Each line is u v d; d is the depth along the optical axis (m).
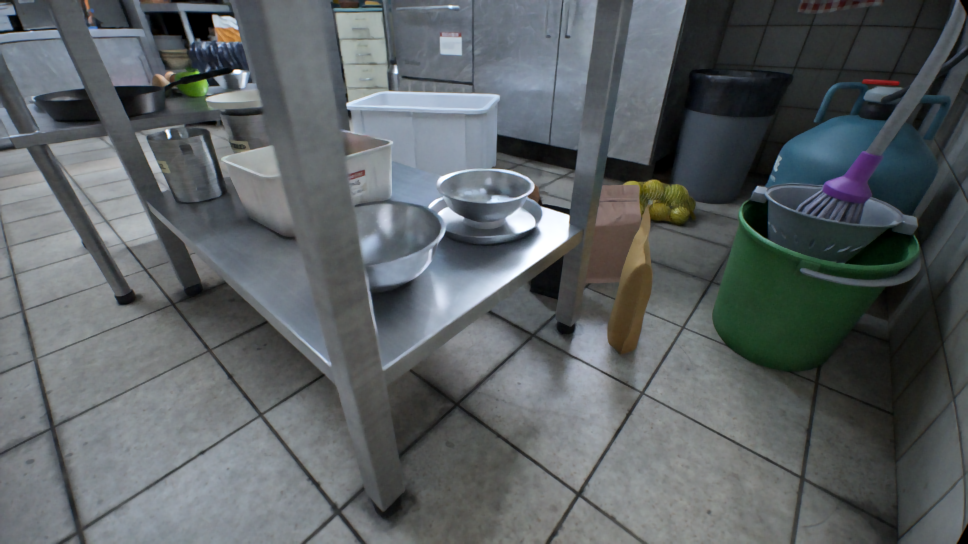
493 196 0.793
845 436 0.665
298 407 0.716
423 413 0.706
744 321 0.793
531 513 0.560
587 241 0.758
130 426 0.682
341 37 2.637
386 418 0.463
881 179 0.854
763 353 0.784
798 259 0.660
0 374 0.785
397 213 0.639
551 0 1.560
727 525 0.546
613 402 0.725
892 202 0.873
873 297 0.690
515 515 0.558
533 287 1.022
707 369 0.793
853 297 0.671
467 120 1.510
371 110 1.567
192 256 1.184
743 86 1.290
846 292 0.664
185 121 0.941
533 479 0.602
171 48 2.746
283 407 0.716
